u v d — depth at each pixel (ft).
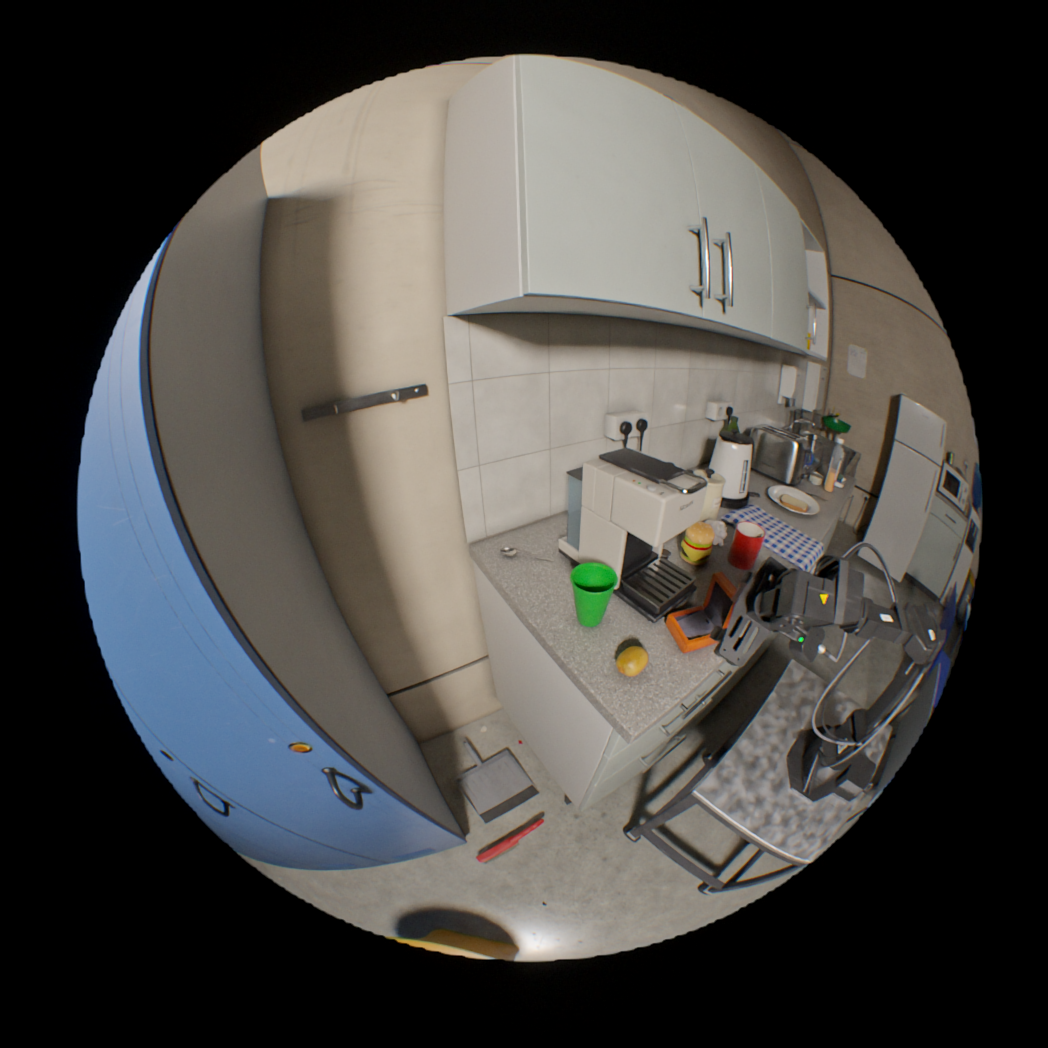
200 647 0.561
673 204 1.329
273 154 0.674
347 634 2.395
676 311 1.672
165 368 0.409
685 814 2.656
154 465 0.392
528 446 2.811
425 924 1.252
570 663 1.802
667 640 1.887
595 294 1.380
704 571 2.426
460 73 0.781
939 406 3.559
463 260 1.628
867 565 6.093
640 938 0.868
